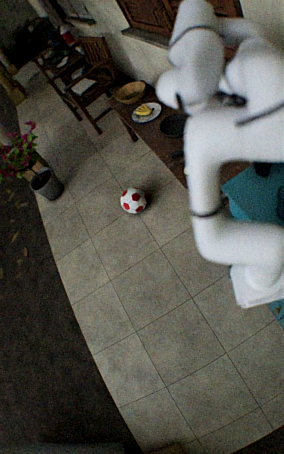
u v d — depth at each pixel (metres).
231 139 0.334
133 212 1.870
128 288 1.730
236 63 0.361
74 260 1.986
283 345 1.226
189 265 1.645
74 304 1.826
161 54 1.472
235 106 0.364
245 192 0.769
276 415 1.052
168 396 1.335
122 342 1.584
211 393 1.259
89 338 1.674
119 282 1.772
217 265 1.577
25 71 4.811
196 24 0.393
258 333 1.314
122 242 1.896
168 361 1.434
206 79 0.377
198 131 0.351
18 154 1.685
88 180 2.295
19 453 1.041
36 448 1.209
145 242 1.828
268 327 1.305
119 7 1.337
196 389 1.300
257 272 0.487
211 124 0.340
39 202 2.432
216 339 1.392
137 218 1.935
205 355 1.374
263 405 1.113
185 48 0.395
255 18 0.584
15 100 3.772
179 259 1.686
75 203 2.234
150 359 1.476
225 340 1.370
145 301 1.650
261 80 0.261
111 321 1.673
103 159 2.341
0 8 4.024
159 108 1.675
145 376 1.438
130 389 1.429
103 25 1.907
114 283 1.782
